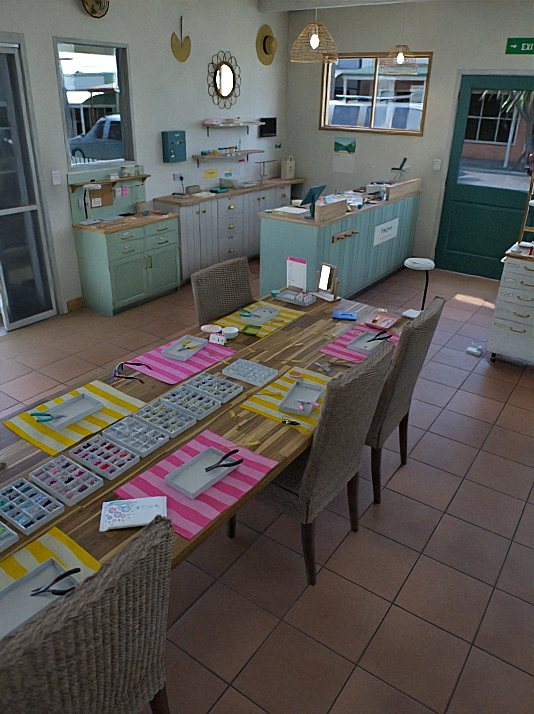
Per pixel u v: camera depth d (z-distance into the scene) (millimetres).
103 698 1213
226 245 6033
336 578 2257
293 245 4609
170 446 1837
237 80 5975
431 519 2588
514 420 3414
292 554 2374
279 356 2494
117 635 1119
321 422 1838
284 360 2454
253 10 5867
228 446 1842
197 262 5702
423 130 5991
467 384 3842
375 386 2017
